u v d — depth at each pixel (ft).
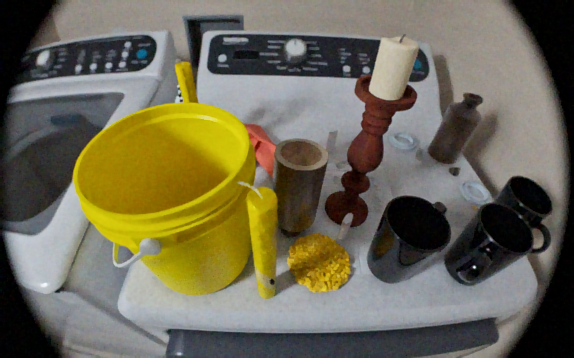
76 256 1.215
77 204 1.315
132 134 0.937
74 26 3.394
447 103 2.661
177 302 1.064
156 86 2.089
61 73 2.153
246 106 2.083
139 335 1.890
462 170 1.724
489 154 2.061
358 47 2.195
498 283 1.135
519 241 0.969
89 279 1.275
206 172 1.207
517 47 1.656
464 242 1.047
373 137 1.032
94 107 2.265
